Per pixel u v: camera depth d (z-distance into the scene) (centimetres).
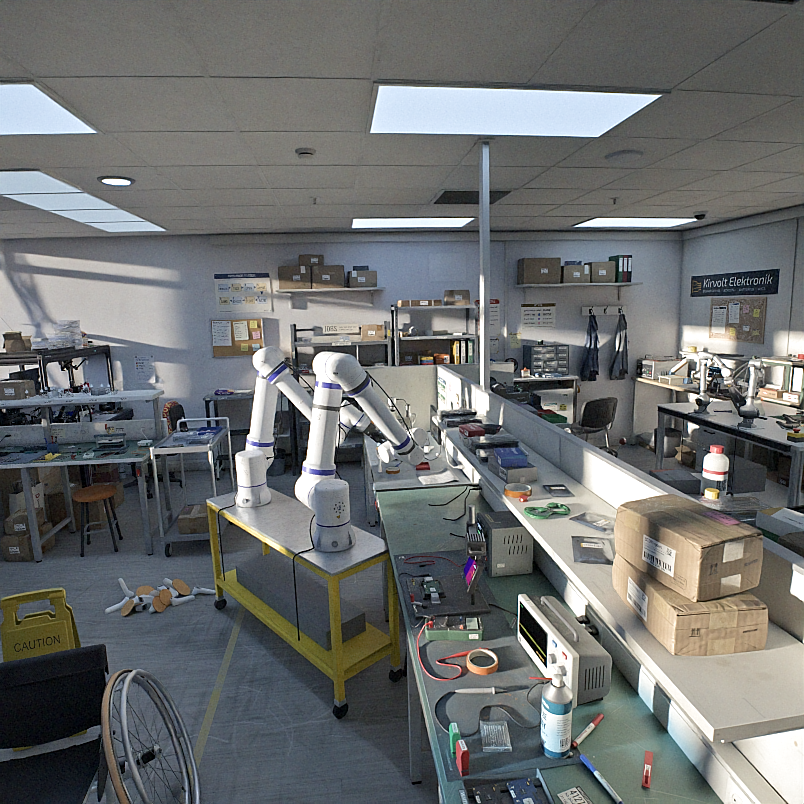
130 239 555.2
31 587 344.7
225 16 148.1
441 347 614.6
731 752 104.6
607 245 619.2
